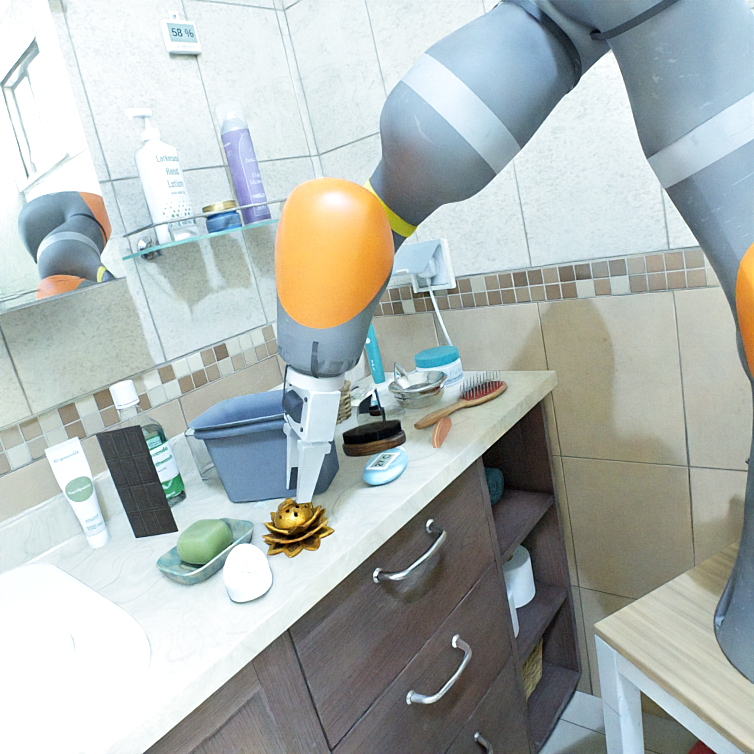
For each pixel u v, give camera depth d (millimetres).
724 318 915
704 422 991
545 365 1156
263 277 1218
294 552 699
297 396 667
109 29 954
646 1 423
